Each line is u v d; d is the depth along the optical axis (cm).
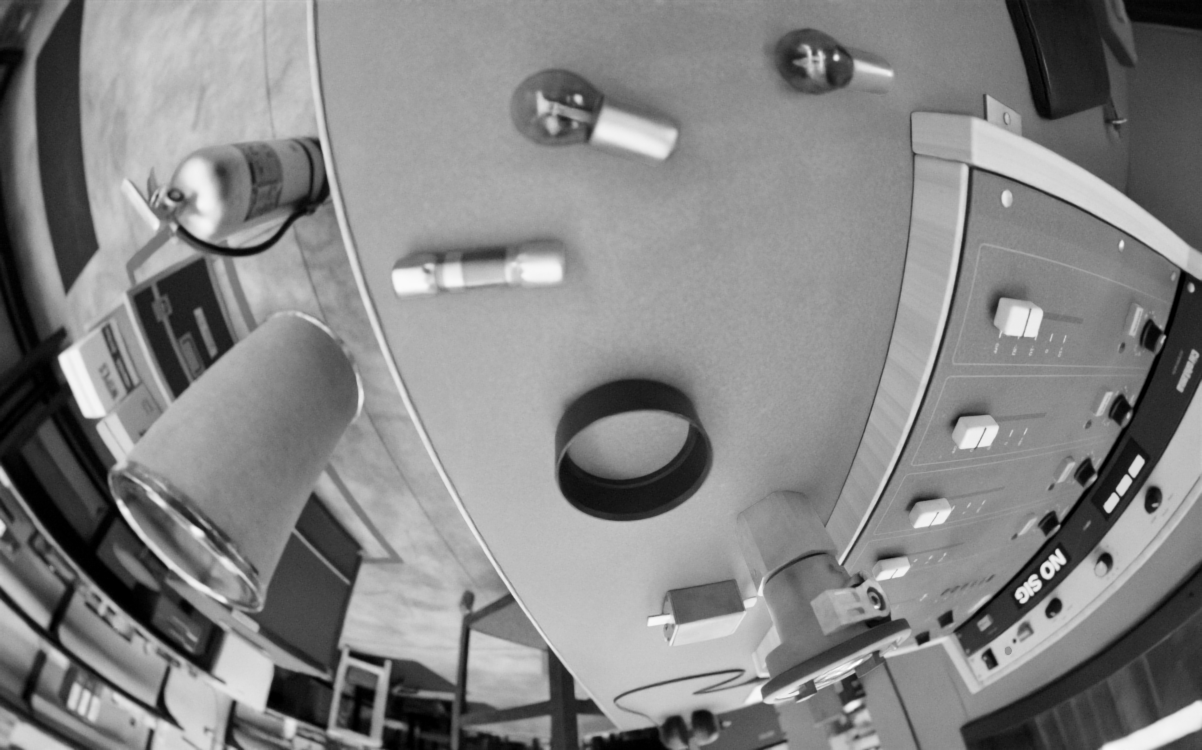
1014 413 12.6
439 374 13.8
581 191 10.9
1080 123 7.0
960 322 11.1
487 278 10.9
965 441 12.6
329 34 6.5
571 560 21.2
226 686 113.5
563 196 11.0
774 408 16.5
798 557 16.5
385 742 225.0
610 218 11.5
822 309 14.0
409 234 10.9
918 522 15.9
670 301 13.3
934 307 11.8
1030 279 9.1
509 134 9.7
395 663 229.4
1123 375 8.9
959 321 11.1
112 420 39.0
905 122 9.6
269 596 79.5
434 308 12.4
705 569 23.6
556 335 13.5
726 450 17.5
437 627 184.8
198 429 43.2
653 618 23.9
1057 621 14.4
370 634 194.7
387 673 211.9
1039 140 8.8
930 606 24.7
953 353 11.9
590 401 13.9
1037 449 13.4
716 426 16.6
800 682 11.2
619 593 24.1
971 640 26.6
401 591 159.5
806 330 14.4
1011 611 21.5
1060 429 12.3
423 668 233.8
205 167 29.5
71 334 54.6
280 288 77.8
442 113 9.0
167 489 32.2
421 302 12.3
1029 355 10.8
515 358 13.9
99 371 34.3
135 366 46.8
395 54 7.6
